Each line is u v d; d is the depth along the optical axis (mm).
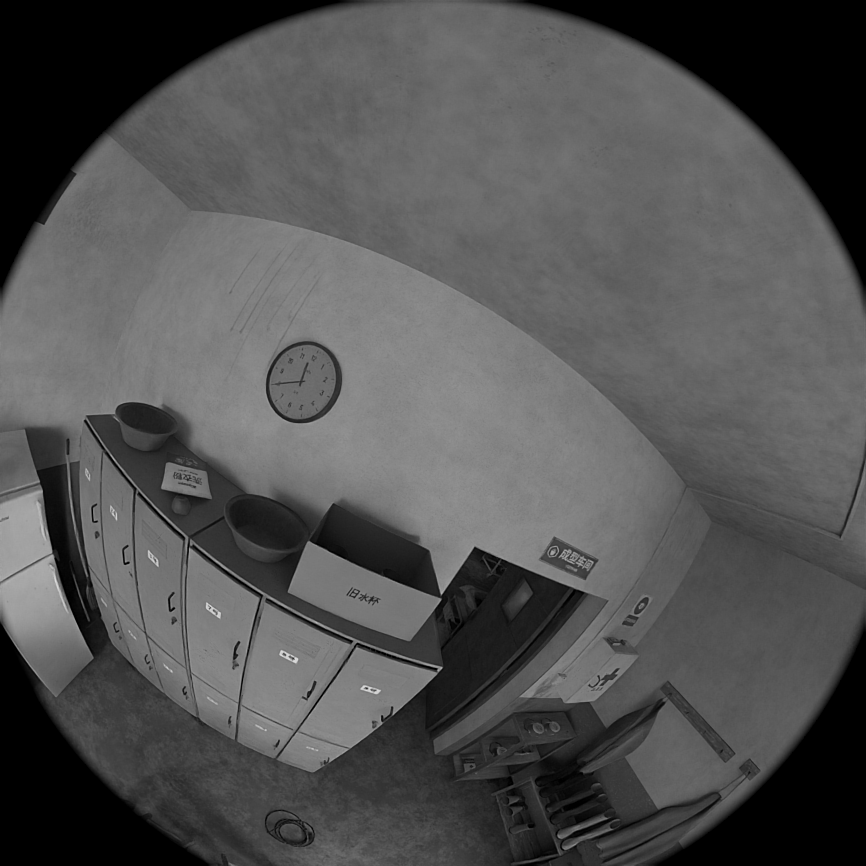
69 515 532
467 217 492
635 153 123
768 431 341
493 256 606
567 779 811
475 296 876
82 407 569
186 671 573
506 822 597
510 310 847
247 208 655
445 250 677
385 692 630
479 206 436
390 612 669
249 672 586
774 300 123
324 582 628
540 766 1095
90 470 423
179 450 809
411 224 603
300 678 600
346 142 301
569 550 1092
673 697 740
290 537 818
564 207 327
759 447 416
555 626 1386
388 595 658
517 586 2043
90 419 421
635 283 397
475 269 710
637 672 1148
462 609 2932
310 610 611
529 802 794
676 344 458
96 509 445
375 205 553
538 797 694
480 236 546
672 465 1084
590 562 1119
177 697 601
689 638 947
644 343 553
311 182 475
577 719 1258
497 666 1538
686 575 1260
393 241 729
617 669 1107
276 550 627
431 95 150
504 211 420
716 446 638
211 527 626
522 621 1658
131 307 681
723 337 308
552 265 519
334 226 728
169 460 660
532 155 237
